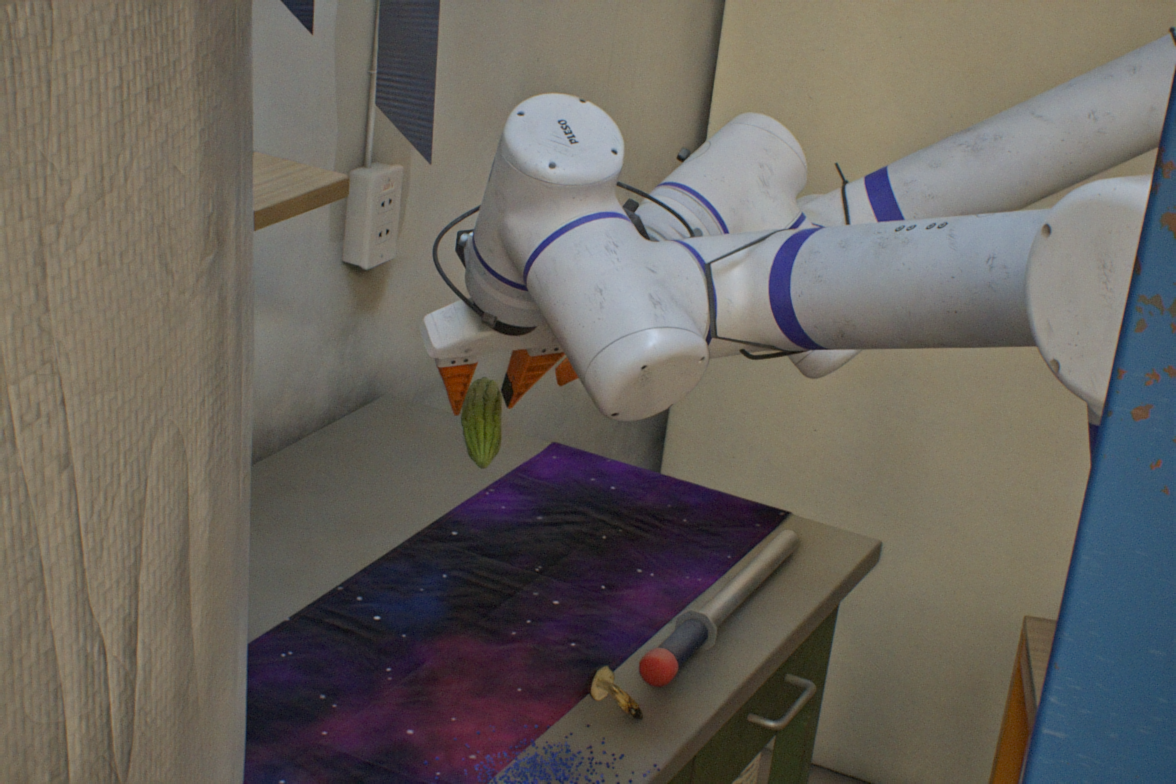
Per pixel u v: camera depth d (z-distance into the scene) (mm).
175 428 370
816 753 3714
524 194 1724
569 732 2053
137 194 345
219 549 406
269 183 2005
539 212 1727
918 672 3584
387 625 2210
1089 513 626
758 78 3421
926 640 3562
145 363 354
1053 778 653
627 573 2389
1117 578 626
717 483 3654
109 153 333
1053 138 2150
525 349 1949
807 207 2262
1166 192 589
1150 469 613
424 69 438
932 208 2198
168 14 352
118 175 337
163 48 351
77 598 335
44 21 310
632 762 2015
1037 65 3217
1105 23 3155
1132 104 2122
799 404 3546
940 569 3515
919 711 3603
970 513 3465
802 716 2589
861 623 3606
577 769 1990
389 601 2261
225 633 418
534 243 1728
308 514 2439
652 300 1684
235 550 426
